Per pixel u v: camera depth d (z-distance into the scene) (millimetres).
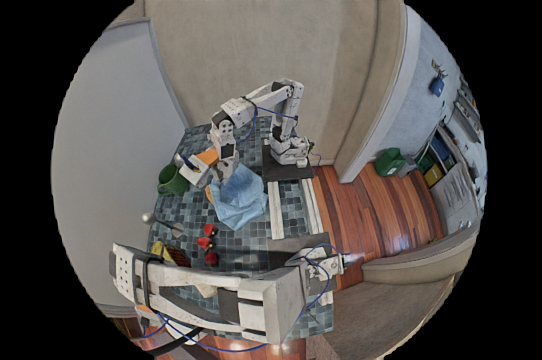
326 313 187
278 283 63
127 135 254
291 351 339
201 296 223
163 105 428
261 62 582
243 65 588
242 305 51
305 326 169
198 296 221
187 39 373
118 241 170
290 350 350
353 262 817
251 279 66
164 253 224
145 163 352
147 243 293
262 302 55
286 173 404
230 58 540
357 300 420
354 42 413
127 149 260
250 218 347
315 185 1285
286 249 278
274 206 356
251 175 434
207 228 310
